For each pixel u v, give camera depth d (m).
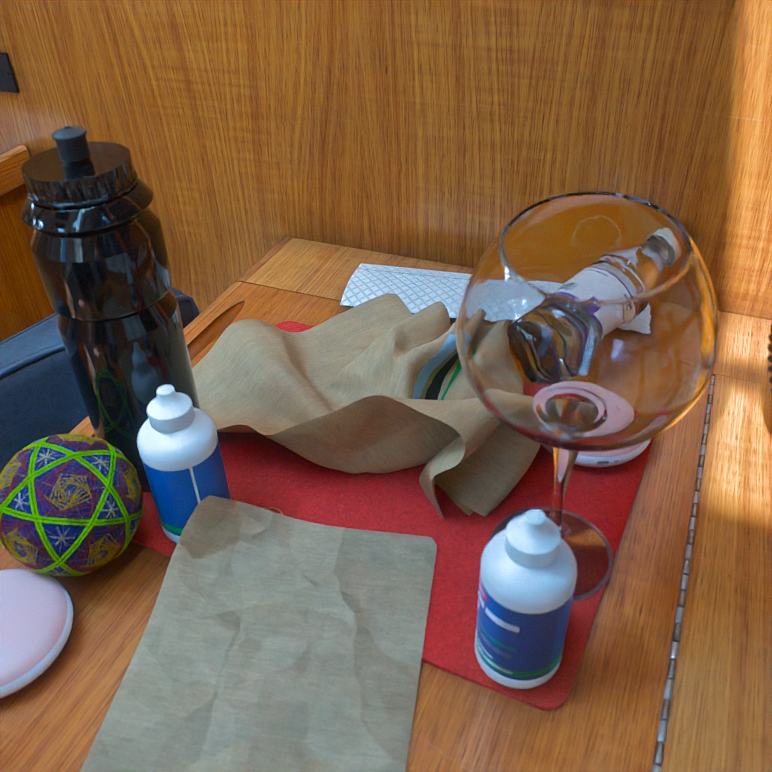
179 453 0.447
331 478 0.547
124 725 0.406
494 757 0.389
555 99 0.659
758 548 0.490
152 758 0.392
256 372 0.604
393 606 0.458
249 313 0.730
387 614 0.453
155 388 0.484
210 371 0.629
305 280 0.775
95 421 0.501
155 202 0.901
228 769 0.387
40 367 0.676
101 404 0.485
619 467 0.547
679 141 0.639
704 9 0.578
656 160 0.656
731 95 0.604
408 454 0.534
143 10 0.762
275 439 0.513
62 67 0.840
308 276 0.782
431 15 0.658
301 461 0.562
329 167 0.784
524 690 0.414
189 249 0.923
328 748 0.394
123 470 0.472
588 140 0.668
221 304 0.744
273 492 0.537
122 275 0.433
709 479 0.539
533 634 0.377
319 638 0.444
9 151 0.910
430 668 0.430
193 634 0.450
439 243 0.785
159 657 0.438
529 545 0.359
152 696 0.419
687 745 0.390
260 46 0.736
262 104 0.771
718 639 0.438
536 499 0.525
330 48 0.710
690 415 0.594
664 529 0.505
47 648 0.425
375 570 0.480
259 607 0.462
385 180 0.768
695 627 0.445
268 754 0.392
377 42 0.690
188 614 0.461
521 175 0.710
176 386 0.497
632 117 0.643
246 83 0.765
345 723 0.405
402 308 0.701
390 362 0.588
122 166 0.418
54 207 0.410
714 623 0.447
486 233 0.758
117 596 0.475
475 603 0.460
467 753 0.391
